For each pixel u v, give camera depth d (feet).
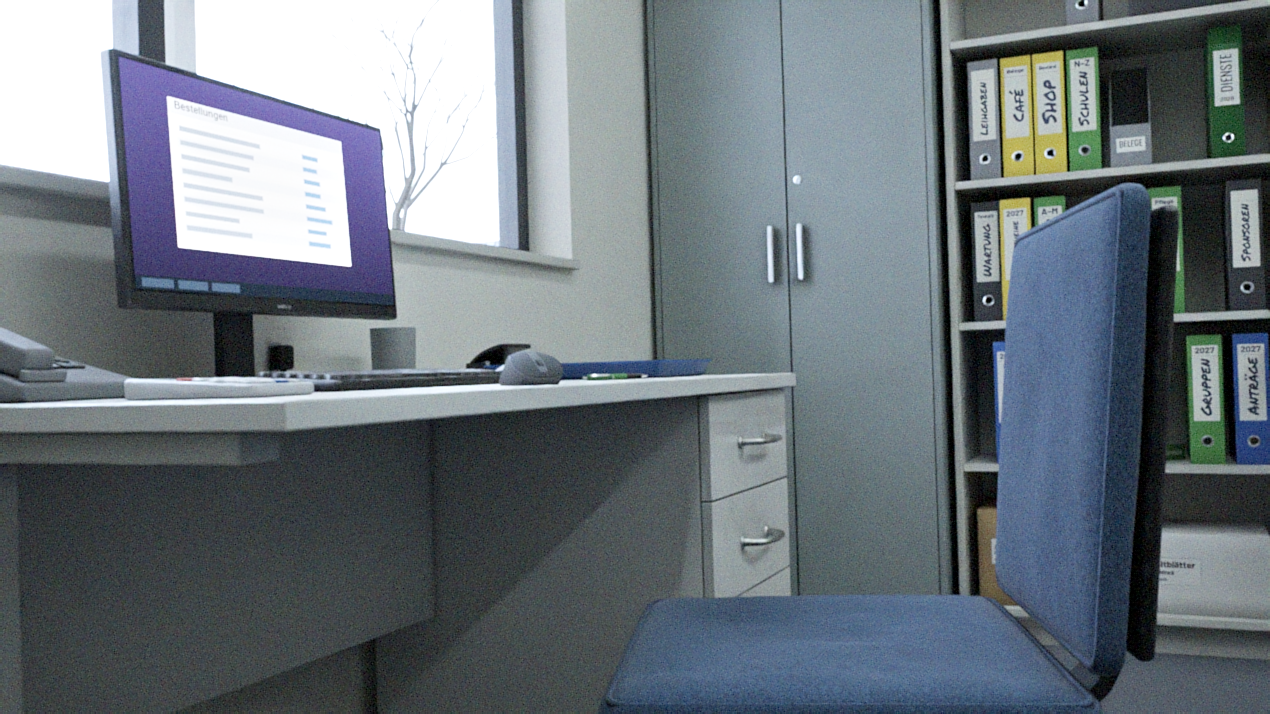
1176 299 9.284
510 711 6.315
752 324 10.381
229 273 4.996
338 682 6.533
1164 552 9.301
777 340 10.285
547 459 6.221
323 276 5.571
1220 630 9.153
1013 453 4.217
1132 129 9.437
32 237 4.824
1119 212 3.222
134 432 3.093
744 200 10.413
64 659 4.294
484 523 6.384
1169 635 9.304
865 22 9.961
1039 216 9.703
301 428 2.932
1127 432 3.192
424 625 6.547
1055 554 3.561
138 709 4.598
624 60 10.462
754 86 10.375
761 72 10.348
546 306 8.948
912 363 9.794
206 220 4.904
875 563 9.922
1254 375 9.028
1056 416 3.685
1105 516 3.205
